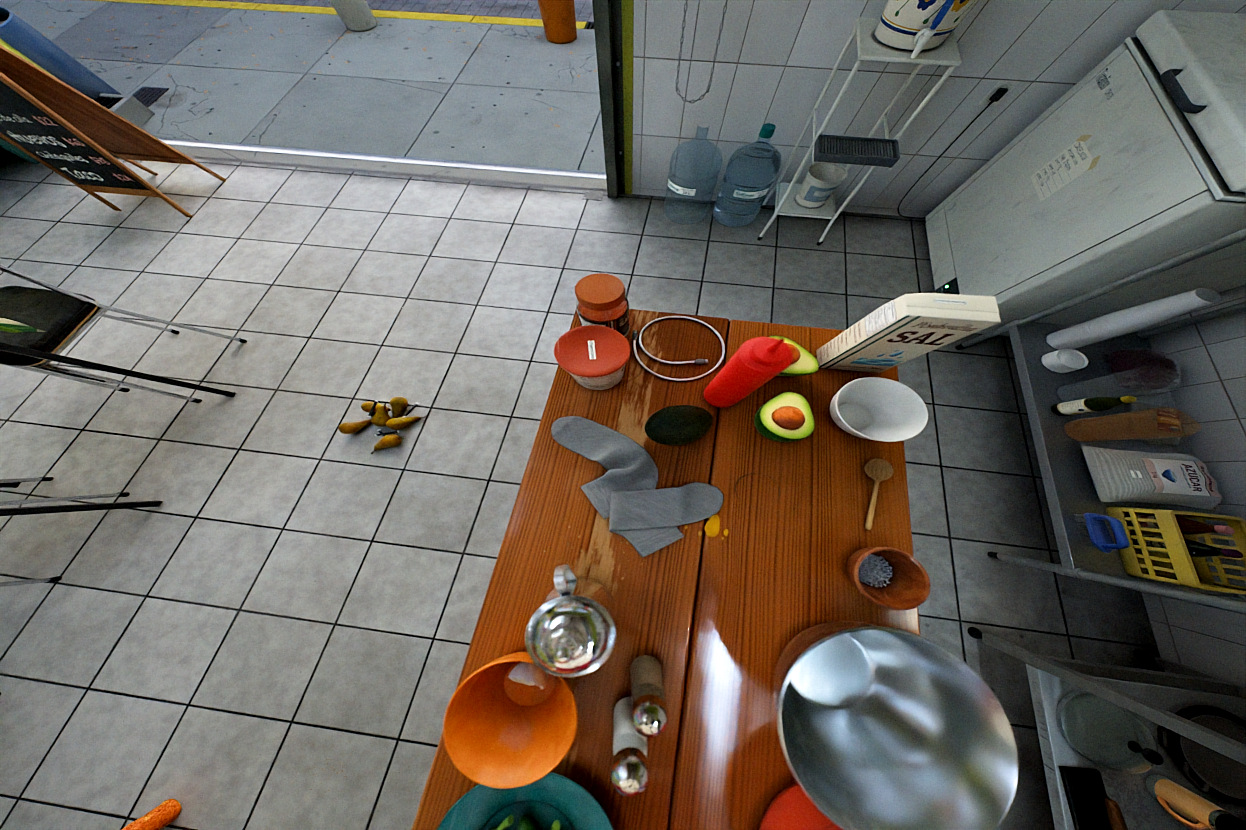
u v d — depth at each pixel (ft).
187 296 5.487
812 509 1.337
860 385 1.398
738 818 1.020
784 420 1.267
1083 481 3.560
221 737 3.482
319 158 6.673
